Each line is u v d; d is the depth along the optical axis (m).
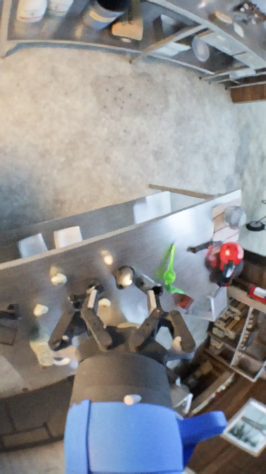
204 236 1.095
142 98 1.714
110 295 0.776
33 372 0.579
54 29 0.965
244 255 3.091
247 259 3.051
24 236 1.104
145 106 1.747
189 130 2.121
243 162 2.936
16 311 0.508
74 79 1.331
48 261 0.607
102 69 1.443
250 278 2.855
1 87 1.029
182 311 1.108
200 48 1.739
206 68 1.848
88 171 1.533
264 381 2.618
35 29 0.893
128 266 0.791
